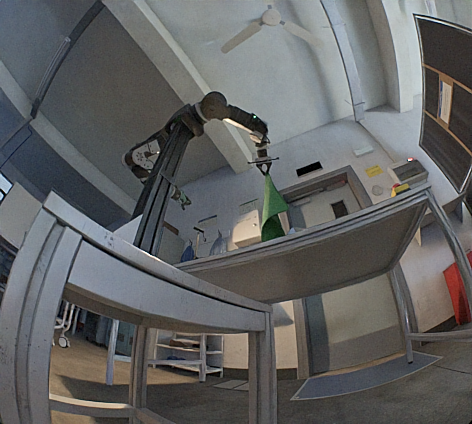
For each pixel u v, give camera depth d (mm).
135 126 2775
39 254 75
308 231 588
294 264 778
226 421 433
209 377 1311
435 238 1079
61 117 2376
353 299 1419
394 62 1513
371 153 1996
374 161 1913
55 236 94
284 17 1586
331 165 2241
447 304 718
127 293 127
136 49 1829
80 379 472
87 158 3174
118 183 3756
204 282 213
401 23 1002
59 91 1992
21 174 3206
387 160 1811
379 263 888
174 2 1397
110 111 2503
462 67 403
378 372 643
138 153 637
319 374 1087
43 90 1585
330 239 560
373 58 1788
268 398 207
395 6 845
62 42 1162
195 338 1756
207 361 1524
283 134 2965
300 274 887
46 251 84
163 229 2476
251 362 267
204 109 683
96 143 2935
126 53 1843
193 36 1802
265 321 307
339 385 681
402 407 183
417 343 722
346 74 1901
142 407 288
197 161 3392
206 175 3609
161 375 1141
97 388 465
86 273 104
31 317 55
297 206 2380
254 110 2660
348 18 1422
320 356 1245
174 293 170
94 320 2163
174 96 2452
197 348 1455
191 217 3067
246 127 732
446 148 1055
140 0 1212
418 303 911
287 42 1855
